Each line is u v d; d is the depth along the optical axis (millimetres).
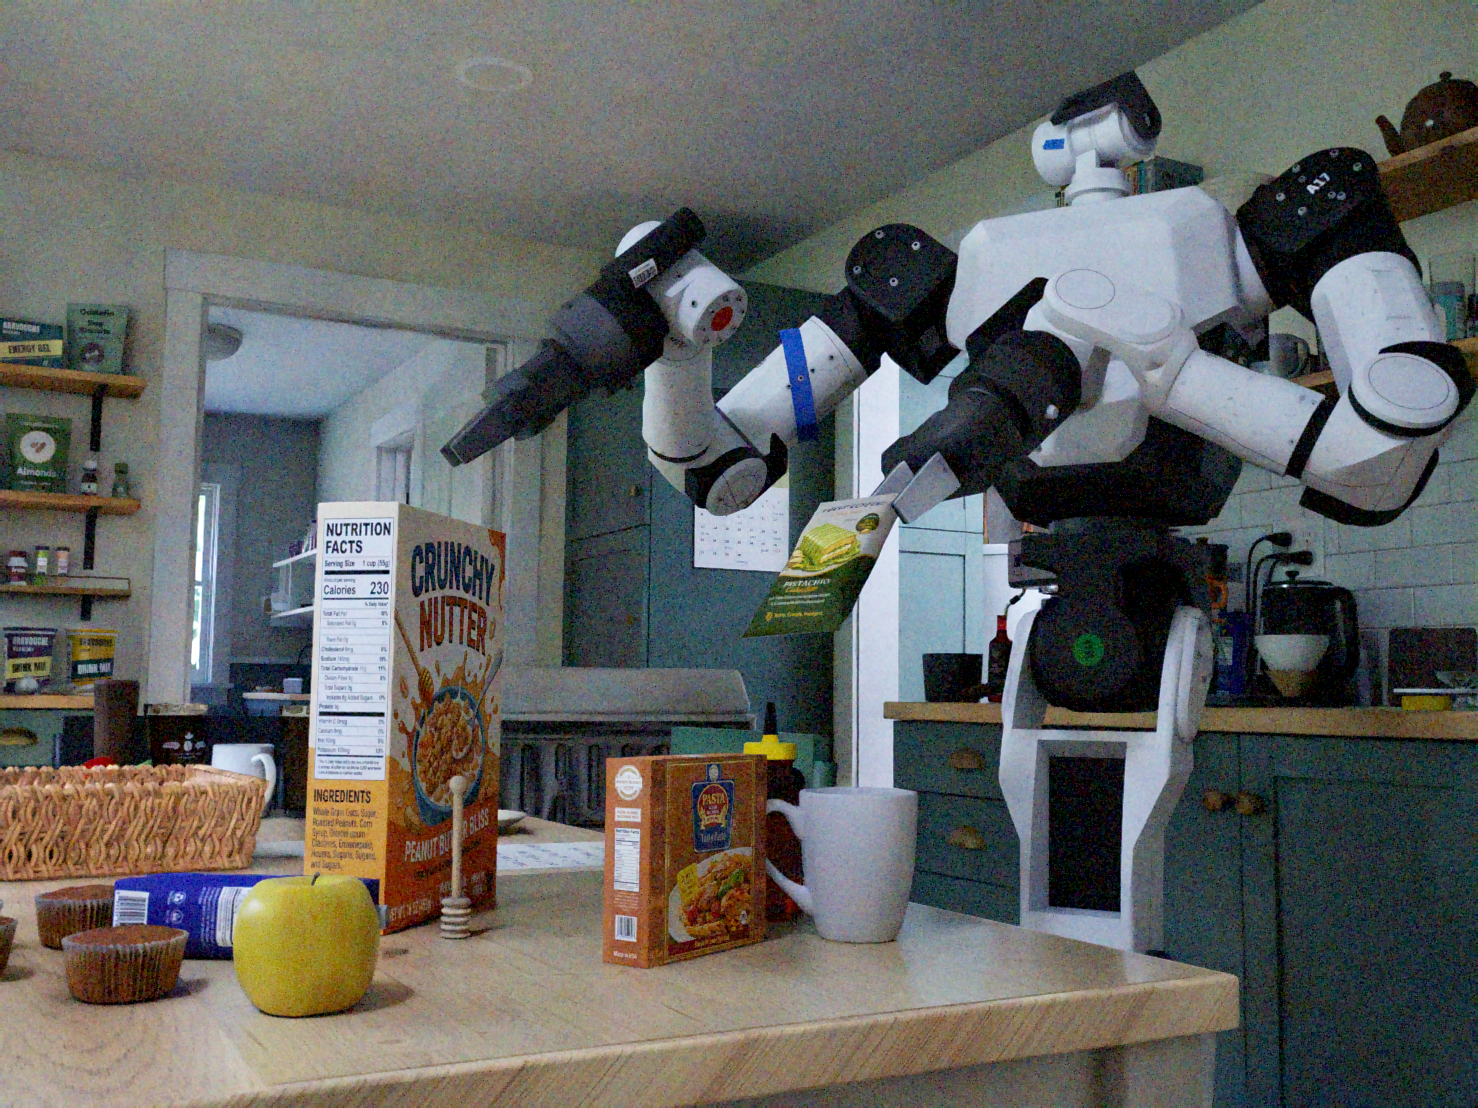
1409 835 1857
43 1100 599
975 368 1166
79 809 1294
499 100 3428
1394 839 1876
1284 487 2782
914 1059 774
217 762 1901
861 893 984
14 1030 720
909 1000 809
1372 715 1878
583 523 4286
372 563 1028
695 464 1467
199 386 3969
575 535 4336
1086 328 1174
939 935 1030
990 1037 800
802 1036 742
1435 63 2553
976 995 824
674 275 1274
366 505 1033
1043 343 1171
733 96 3389
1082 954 960
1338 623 2523
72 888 962
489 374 4514
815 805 1000
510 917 1089
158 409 3913
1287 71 2841
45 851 1282
